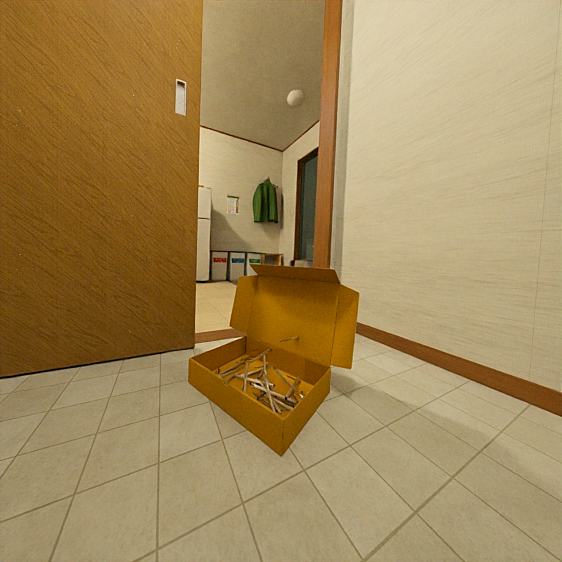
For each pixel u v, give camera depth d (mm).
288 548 252
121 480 321
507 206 579
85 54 603
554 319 506
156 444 384
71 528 264
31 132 561
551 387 509
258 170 3532
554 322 506
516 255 562
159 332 726
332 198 1120
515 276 563
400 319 832
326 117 1151
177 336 753
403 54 839
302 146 3205
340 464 359
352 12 1073
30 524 266
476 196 636
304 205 3317
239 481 326
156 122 692
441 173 717
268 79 2246
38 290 582
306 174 3284
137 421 436
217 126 3088
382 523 280
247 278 777
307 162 3267
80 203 614
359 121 1023
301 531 269
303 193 3334
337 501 303
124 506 289
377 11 946
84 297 628
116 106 641
